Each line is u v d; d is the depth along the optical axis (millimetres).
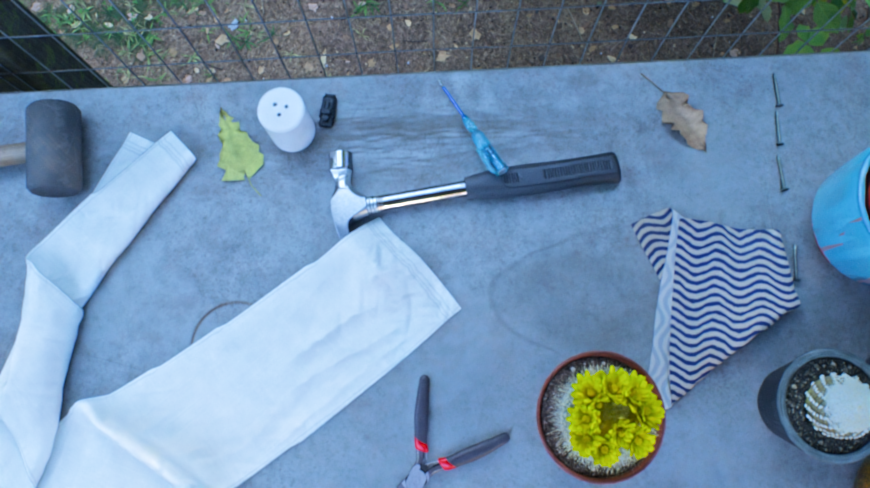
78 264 844
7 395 788
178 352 835
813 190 860
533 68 893
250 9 1846
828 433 710
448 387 823
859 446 727
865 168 729
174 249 857
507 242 853
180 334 838
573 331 833
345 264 835
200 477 795
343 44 1825
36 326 804
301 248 855
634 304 838
